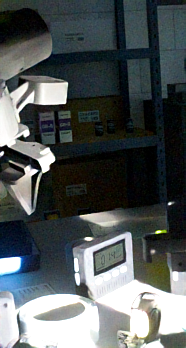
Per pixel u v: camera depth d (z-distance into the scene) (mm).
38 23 646
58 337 800
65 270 1136
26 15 647
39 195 2841
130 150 3081
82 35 2842
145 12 3020
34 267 1137
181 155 2727
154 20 2570
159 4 3031
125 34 3009
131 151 3083
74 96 2988
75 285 982
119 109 2891
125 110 3036
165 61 3097
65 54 2484
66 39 2825
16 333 797
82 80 2986
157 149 2677
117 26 2959
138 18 3015
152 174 3080
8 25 633
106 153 3088
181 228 447
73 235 1353
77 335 808
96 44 2868
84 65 2976
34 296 1019
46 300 887
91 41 2859
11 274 1132
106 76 3018
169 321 891
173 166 2817
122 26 2956
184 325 871
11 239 1290
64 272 1126
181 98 2754
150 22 2567
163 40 3074
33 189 696
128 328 878
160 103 2643
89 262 964
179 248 439
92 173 2883
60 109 2925
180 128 2691
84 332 814
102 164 2891
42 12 2869
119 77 3026
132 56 2570
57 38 2813
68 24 2815
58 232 1383
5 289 1060
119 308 950
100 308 955
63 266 1159
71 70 2961
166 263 1135
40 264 1178
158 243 437
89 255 963
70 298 889
